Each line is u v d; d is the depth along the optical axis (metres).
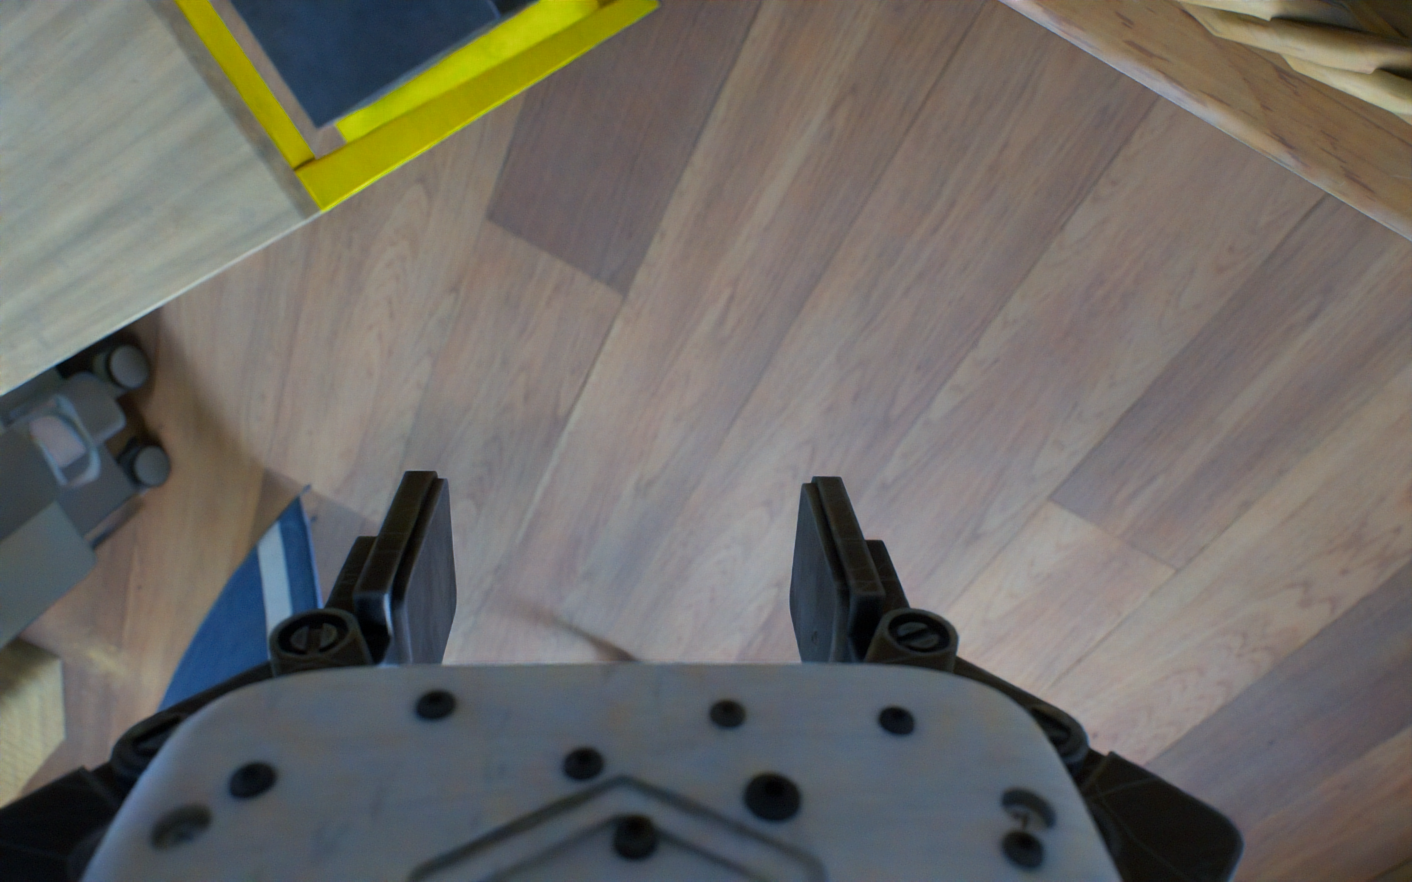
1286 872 1.602
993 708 0.112
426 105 0.641
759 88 1.119
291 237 1.372
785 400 1.334
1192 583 1.345
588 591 1.616
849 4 1.051
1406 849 1.517
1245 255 1.098
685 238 1.239
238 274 1.427
